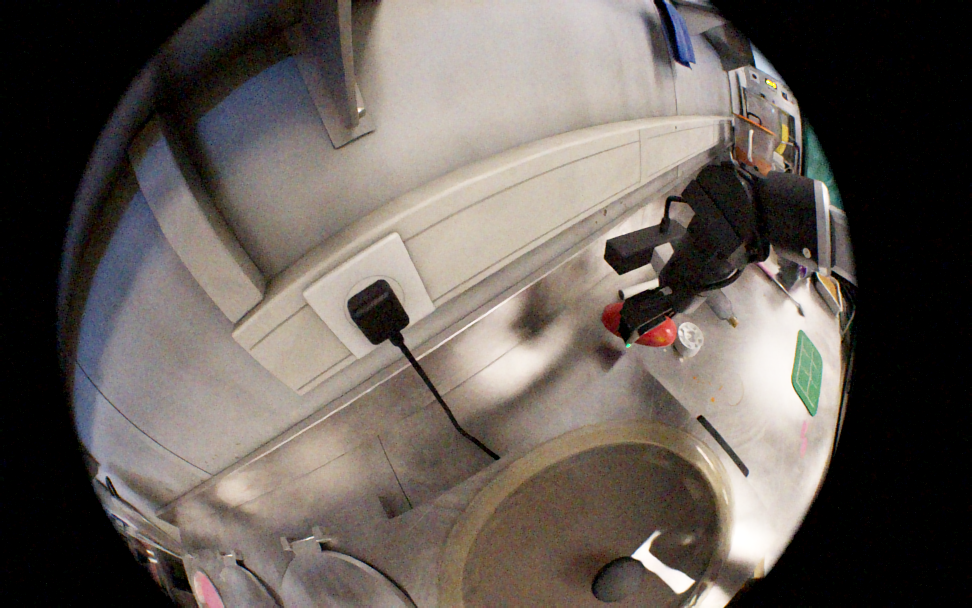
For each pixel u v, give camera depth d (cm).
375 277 19.8
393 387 33.3
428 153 21.2
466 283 25.9
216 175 12.6
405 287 21.7
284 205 17.6
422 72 16.0
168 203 8.9
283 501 32.1
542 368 37.9
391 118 17.7
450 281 24.8
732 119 44.7
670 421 15.9
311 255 19.7
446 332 34.0
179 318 15.7
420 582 13.1
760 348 23.5
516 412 34.8
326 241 20.5
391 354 32.6
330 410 30.8
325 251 19.1
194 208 10.7
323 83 12.9
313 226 20.0
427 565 14.2
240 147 12.6
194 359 18.5
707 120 32.8
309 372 22.4
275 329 18.4
